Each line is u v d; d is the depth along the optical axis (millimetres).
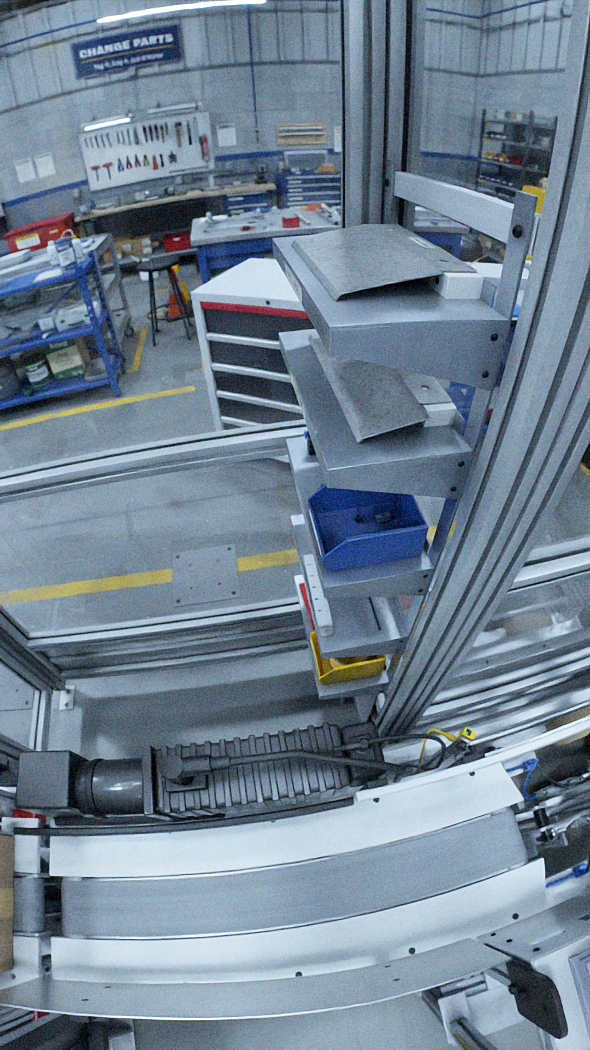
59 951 454
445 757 709
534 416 324
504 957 337
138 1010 322
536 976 279
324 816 610
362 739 546
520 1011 295
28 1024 403
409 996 797
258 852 576
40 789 526
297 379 512
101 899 517
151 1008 330
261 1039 736
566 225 218
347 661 912
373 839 580
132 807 545
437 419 434
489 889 505
